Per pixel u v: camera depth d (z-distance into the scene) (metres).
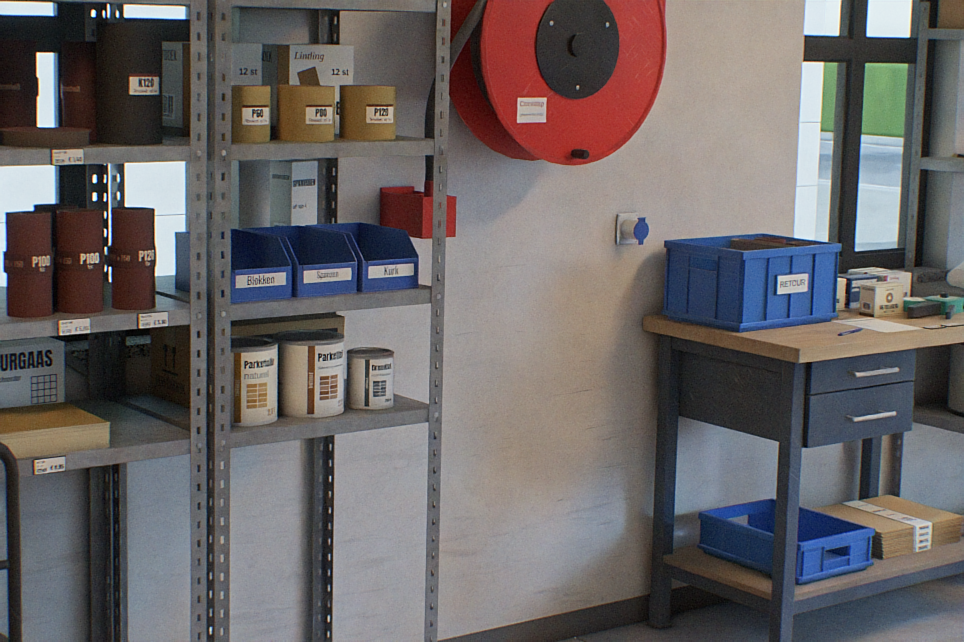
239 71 4.022
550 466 5.043
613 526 5.217
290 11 4.353
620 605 5.277
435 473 4.174
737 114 5.287
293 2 3.784
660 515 5.230
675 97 5.133
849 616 5.433
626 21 4.684
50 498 4.153
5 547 4.103
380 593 4.752
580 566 5.162
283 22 4.345
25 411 3.757
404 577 4.792
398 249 4.156
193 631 3.844
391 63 4.546
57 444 3.622
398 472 4.733
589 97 4.645
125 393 4.206
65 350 4.121
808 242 5.162
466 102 4.614
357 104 3.997
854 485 5.825
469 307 4.798
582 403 5.082
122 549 4.257
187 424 3.914
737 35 5.244
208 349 3.805
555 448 5.045
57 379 3.899
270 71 4.104
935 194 5.966
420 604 4.836
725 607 5.490
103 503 4.211
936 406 5.931
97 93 3.681
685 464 5.357
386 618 4.775
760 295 4.947
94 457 3.654
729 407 5.043
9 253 3.565
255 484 4.477
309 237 4.143
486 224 4.794
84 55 3.731
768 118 5.366
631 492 5.241
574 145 4.637
